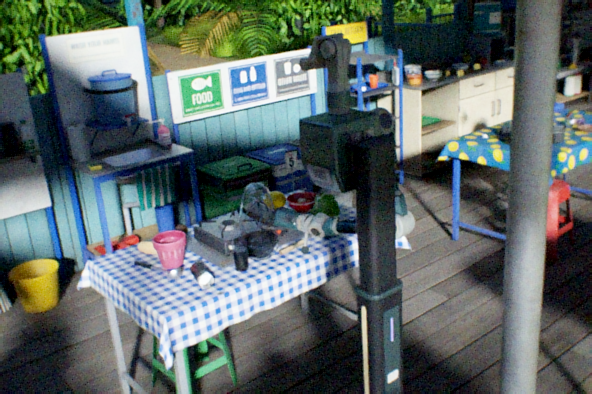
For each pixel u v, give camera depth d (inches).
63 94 158.92
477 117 235.83
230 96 189.38
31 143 152.72
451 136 233.60
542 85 24.90
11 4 367.43
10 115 151.90
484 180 222.29
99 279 108.26
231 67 187.36
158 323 92.02
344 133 73.90
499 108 243.34
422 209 200.72
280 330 139.67
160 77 177.38
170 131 183.04
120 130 170.44
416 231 185.11
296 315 145.18
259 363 128.49
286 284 103.25
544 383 116.27
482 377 119.29
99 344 139.53
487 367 122.38
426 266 163.73
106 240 154.36
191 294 96.68
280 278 102.26
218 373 126.28
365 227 76.17
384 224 76.55
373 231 75.86
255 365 127.94
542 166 26.03
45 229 166.55
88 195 171.86
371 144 73.37
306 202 123.20
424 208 201.41
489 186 216.25
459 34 253.95
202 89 182.92
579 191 205.84
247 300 98.73
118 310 153.22
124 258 110.87
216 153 194.52
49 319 151.40
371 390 83.06
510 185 27.03
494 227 183.72
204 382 123.83
